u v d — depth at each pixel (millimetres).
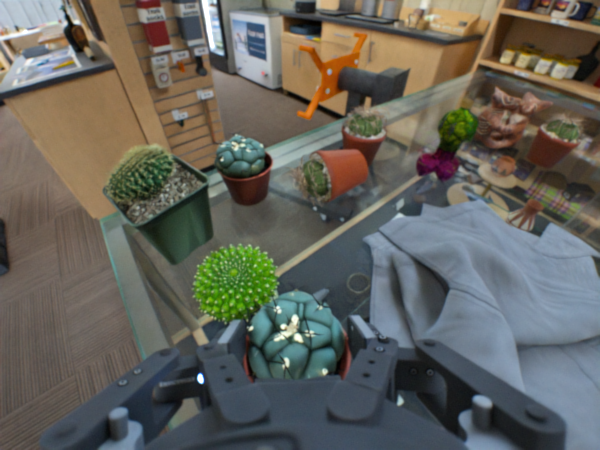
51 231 1528
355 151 299
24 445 775
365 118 327
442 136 301
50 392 907
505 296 203
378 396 60
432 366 90
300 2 2171
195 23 1106
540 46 1448
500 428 59
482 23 1636
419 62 1638
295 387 79
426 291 216
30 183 1900
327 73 1018
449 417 79
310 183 289
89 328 1103
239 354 133
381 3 2150
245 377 76
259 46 2895
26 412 850
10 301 1179
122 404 69
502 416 58
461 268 194
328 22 2047
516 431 54
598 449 123
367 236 275
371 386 68
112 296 1221
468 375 76
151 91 1289
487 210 299
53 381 937
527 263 243
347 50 2043
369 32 1812
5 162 2150
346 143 352
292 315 147
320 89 1083
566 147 343
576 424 133
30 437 795
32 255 1391
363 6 1947
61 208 1681
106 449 59
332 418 55
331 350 137
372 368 78
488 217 289
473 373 77
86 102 1121
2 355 992
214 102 1555
